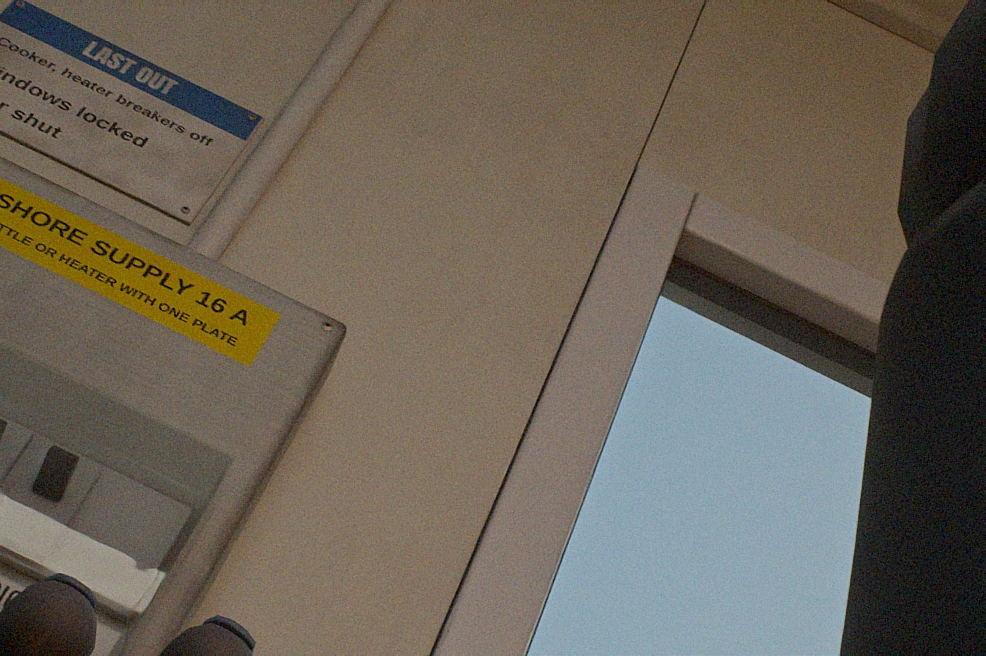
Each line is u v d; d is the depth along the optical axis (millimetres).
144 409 1009
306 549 1045
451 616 1041
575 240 1304
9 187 1085
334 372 1143
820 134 1493
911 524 68
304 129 1262
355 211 1247
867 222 1434
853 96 1547
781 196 1420
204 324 1064
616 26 1499
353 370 1149
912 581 66
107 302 1052
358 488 1088
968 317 70
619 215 1329
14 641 342
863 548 73
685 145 1422
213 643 351
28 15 1264
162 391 1022
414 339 1185
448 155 1319
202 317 1068
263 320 1082
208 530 969
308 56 1342
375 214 1252
